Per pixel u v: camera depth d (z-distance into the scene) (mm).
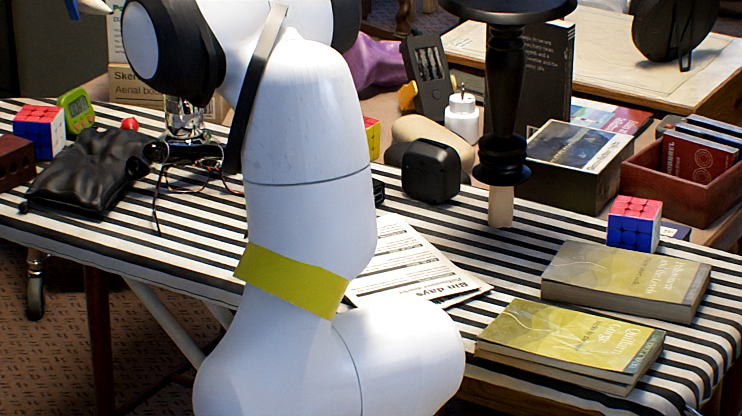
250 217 1559
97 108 2597
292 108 1507
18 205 2286
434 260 2160
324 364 1554
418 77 2661
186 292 2178
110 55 2676
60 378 3411
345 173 1528
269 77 1512
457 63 2955
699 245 2221
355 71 2753
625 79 2856
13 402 3332
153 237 2232
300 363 1540
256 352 1542
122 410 3051
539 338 1962
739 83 2972
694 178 2475
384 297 2076
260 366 1539
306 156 1513
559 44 2508
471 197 2338
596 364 1909
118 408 3053
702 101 2783
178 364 3187
